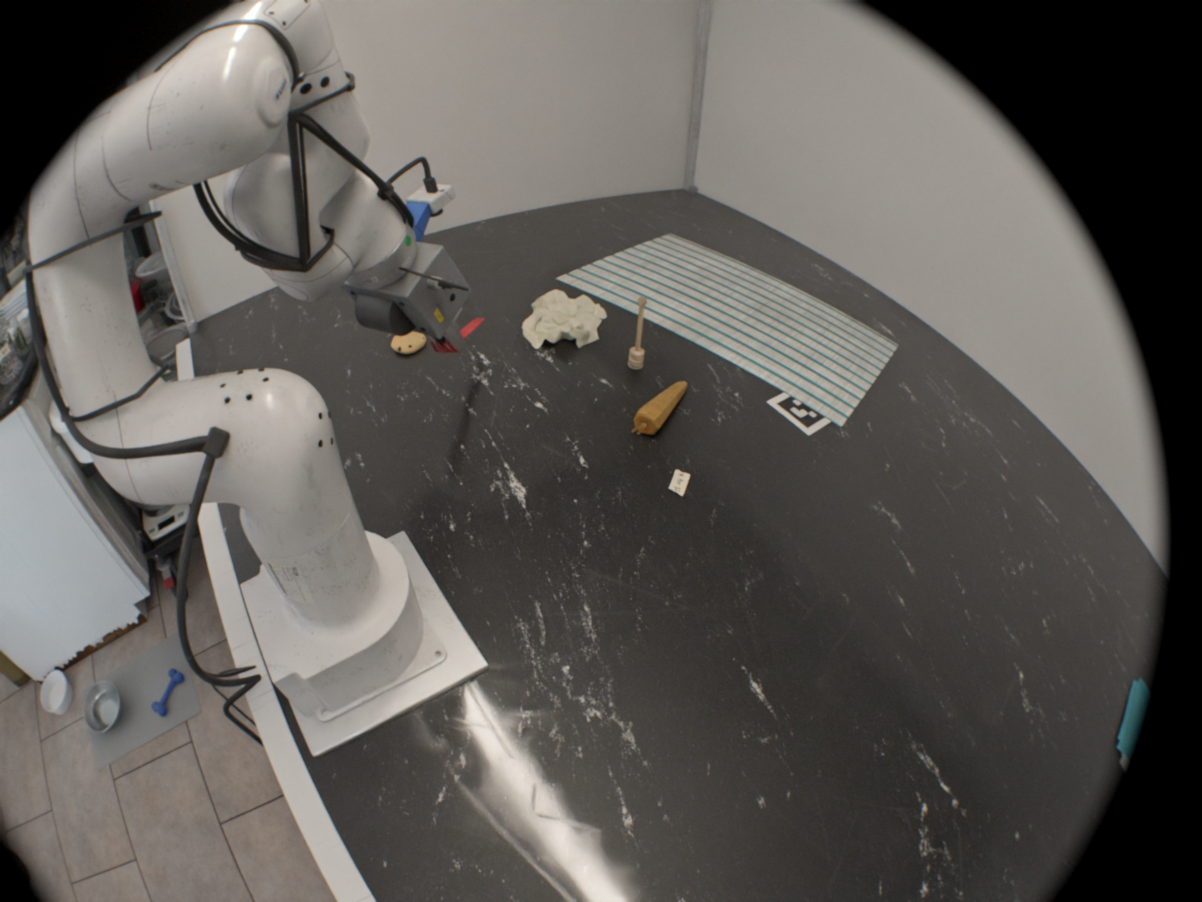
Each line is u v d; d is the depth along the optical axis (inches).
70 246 7.18
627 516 23.59
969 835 14.38
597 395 28.37
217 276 33.88
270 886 40.52
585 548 22.58
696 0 32.80
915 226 32.89
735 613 20.79
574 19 31.38
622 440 26.36
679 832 15.89
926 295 35.65
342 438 26.48
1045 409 29.57
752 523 23.44
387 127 32.85
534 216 44.43
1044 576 21.56
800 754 17.28
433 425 26.94
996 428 28.99
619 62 36.72
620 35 34.25
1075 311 23.08
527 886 14.87
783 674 19.19
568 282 35.97
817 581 21.64
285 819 44.95
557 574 21.84
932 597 21.03
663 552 22.49
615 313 33.54
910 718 17.73
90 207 6.71
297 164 10.37
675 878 14.94
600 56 35.52
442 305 20.16
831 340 33.12
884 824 15.32
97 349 9.24
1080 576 21.47
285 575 14.00
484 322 32.72
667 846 15.62
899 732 17.43
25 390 30.88
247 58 5.74
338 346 31.58
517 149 40.06
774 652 19.75
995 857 13.50
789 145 38.58
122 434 10.42
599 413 27.51
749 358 30.96
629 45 35.47
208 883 39.51
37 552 40.65
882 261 37.81
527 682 19.15
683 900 14.46
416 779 16.93
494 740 17.86
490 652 19.82
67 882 34.76
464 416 27.32
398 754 17.43
